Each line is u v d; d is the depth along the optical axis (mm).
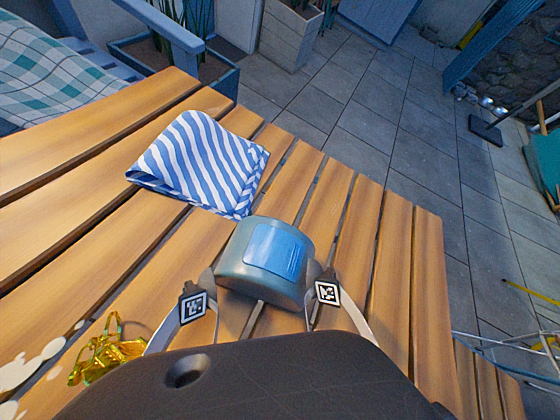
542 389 1117
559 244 1918
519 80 3090
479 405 531
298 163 350
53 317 175
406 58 3256
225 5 1727
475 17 3938
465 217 1731
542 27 2756
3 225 195
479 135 2617
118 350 131
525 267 1632
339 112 1934
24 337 166
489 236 1698
